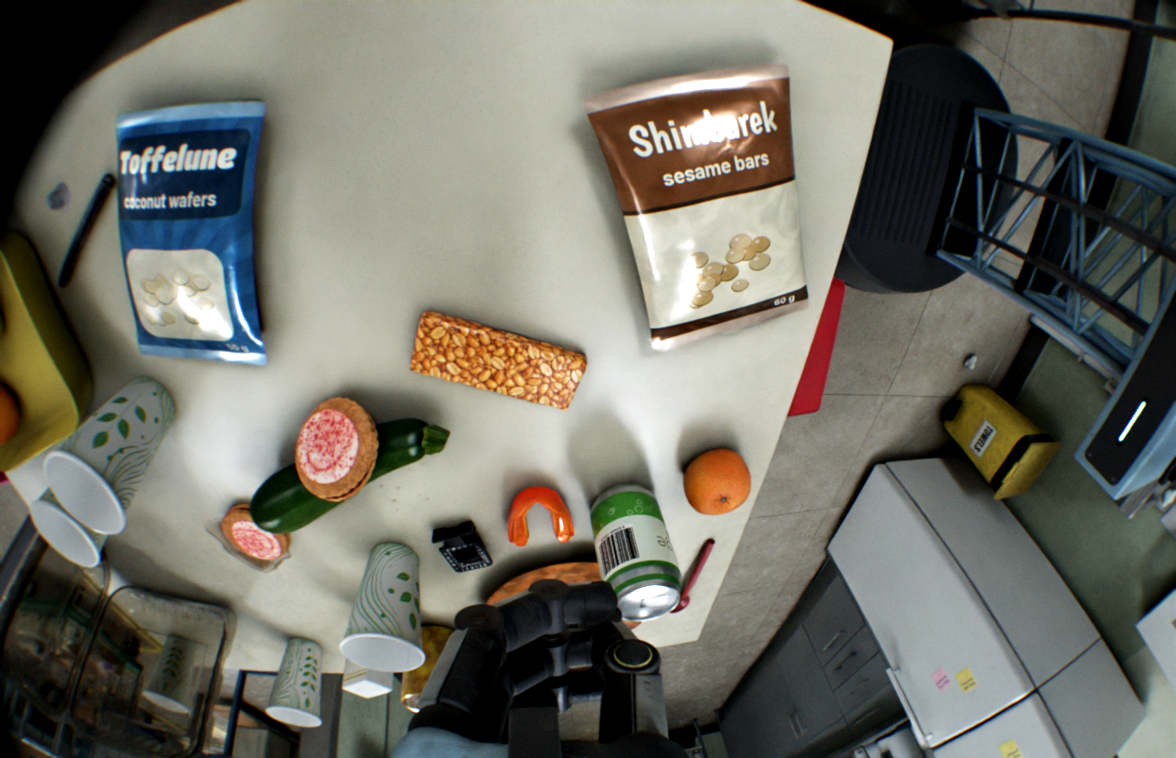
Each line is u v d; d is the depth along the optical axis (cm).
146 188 11.2
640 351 32.1
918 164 63.2
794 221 24.2
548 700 22.3
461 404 31.4
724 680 324.1
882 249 75.3
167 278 14.9
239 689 137.1
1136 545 100.1
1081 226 43.0
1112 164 34.0
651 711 17.8
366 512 36.0
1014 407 153.6
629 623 57.2
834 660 205.3
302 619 44.9
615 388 33.9
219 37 9.4
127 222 11.7
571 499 41.1
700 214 22.3
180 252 14.4
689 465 39.9
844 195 26.3
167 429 22.4
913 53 47.8
